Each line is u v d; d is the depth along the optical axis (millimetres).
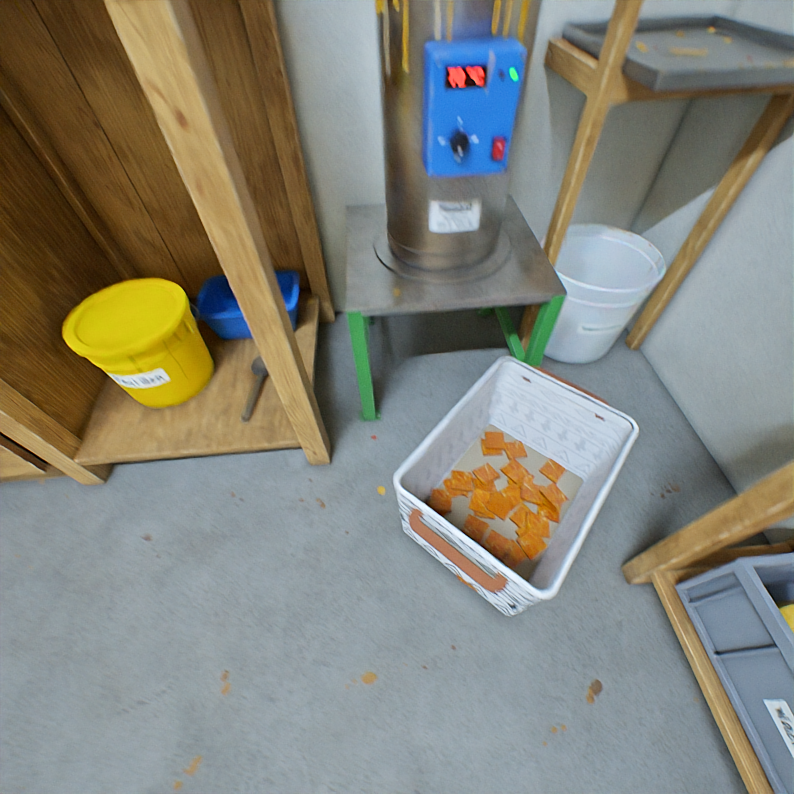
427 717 618
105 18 679
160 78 337
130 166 862
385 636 688
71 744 610
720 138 804
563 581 736
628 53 655
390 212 724
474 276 736
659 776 569
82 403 864
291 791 570
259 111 803
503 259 769
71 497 873
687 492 839
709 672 563
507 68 468
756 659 496
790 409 709
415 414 988
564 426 808
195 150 382
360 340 758
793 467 409
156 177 884
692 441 917
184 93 346
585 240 1065
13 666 676
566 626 690
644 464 883
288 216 980
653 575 651
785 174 685
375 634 691
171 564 776
